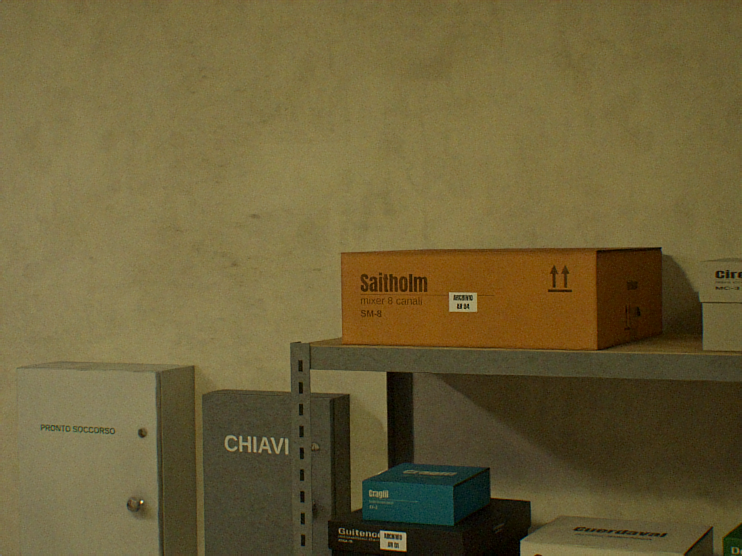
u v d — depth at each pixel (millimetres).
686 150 2653
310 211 2978
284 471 2920
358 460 2951
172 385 3025
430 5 2853
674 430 2678
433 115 2858
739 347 2232
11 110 3287
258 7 3014
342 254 2487
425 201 2871
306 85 2973
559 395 2768
